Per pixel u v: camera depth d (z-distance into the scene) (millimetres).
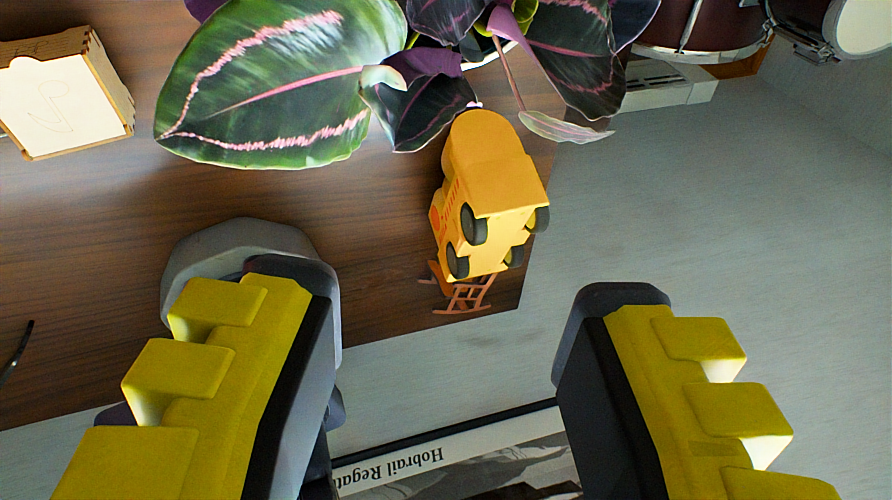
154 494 56
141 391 65
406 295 739
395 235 659
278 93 305
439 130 253
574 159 1419
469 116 540
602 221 1252
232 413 63
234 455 60
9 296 554
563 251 1178
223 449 60
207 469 58
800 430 911
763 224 1271
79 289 573
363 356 967
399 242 669
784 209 1313
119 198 520
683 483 62
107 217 529
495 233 534
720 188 1359
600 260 1164
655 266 1159
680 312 1074
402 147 255
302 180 568
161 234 560
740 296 1111
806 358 1013
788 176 1407
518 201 502
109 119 423
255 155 315
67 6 409
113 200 520
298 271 80
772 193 1355
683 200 1319
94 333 618
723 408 68
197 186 536
